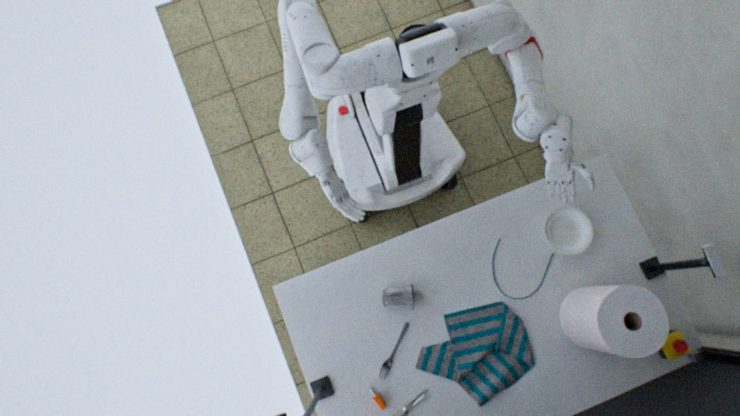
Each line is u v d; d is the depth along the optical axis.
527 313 1.500
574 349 1.480
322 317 1.492
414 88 1.269
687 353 1.429
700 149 1.452
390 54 1.084
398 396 1.449
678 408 1.218
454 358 1.464
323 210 2.328
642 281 1.522
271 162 2.373
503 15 1.118
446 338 1.483
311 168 1.353
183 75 2.460
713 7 1.225
